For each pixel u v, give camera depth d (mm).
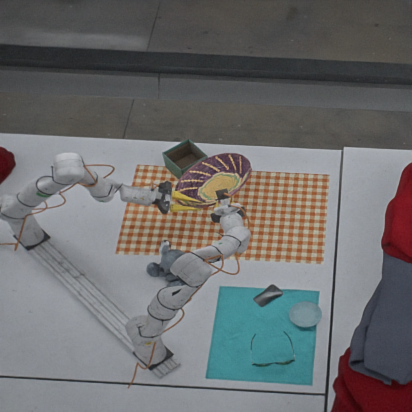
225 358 3249
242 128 4999
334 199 3683
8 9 5563
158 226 3593
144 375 3207
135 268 3475
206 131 4984
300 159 3807
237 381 3197
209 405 3141
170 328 3026
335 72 2655
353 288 3431
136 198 3303
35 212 3630
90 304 3352
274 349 3273
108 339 3291
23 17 5521
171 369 3198
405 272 3129
